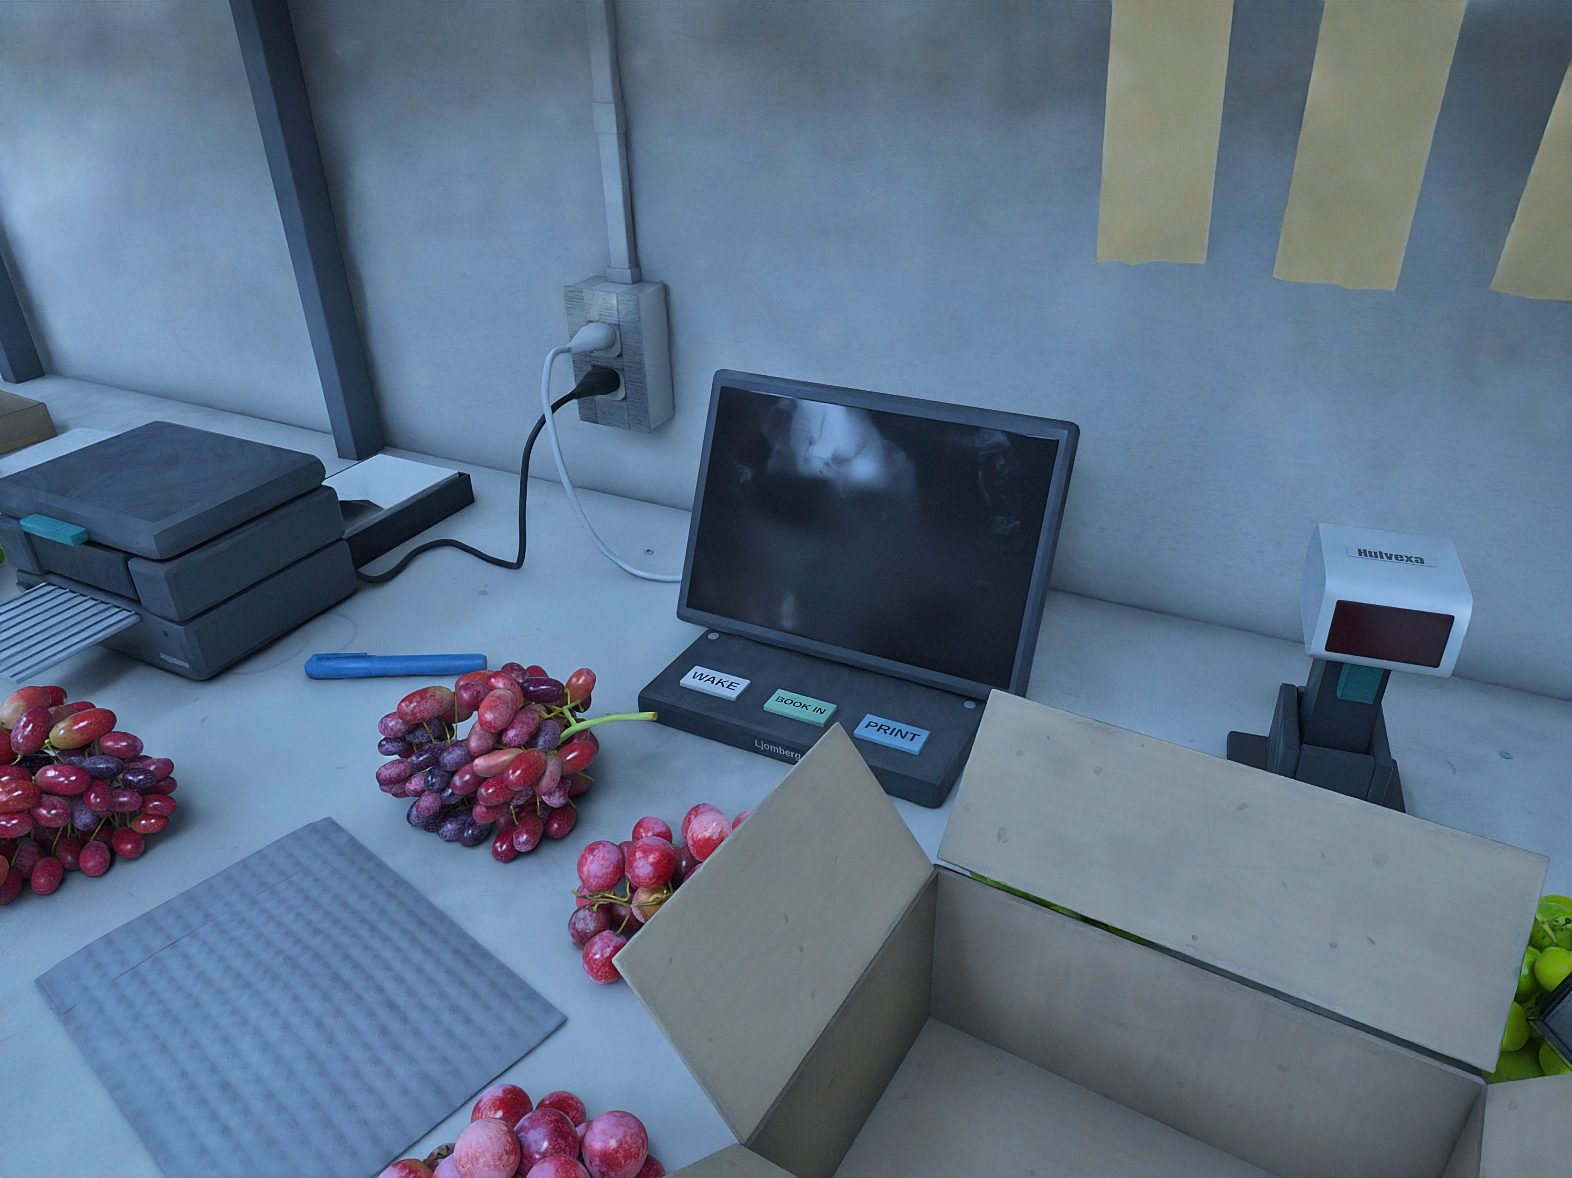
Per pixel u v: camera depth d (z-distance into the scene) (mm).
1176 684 788
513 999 556
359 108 1022
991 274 820
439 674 816
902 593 744
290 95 1008
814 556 770
